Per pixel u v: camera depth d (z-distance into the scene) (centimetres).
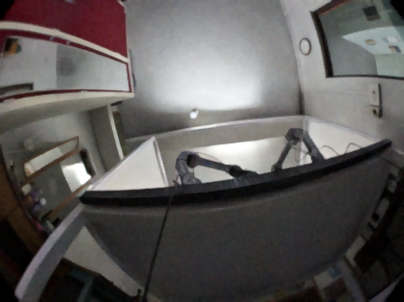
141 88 195.6
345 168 33.4
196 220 33.7
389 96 43.2
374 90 59.4
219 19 162.2
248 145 222.5
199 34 171.1
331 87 123.4
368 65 155.0
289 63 180.4
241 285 59.3
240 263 49.0
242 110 206.1
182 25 165.7
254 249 45.5
